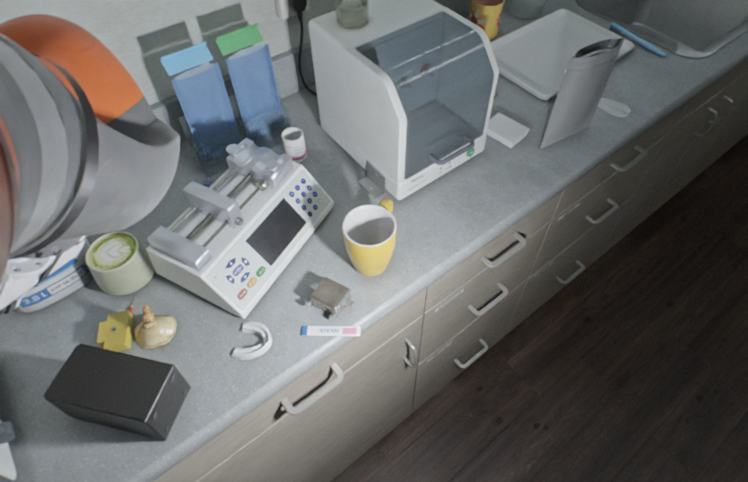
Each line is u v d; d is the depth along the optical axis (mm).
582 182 1172
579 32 1384
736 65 1321
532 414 1615
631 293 1908
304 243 917
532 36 1368
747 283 1942
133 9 881
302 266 884
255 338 796
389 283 864
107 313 822
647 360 1737
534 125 1136
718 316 1849
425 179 982
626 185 1459
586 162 1061
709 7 1602
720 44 1354
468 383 1678
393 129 852
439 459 1526
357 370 991
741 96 1720
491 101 968
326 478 1338
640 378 1695
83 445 692
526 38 1361
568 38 1363
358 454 1397
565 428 1588
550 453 1540
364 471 1503
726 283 1941
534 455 1536
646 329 1812
